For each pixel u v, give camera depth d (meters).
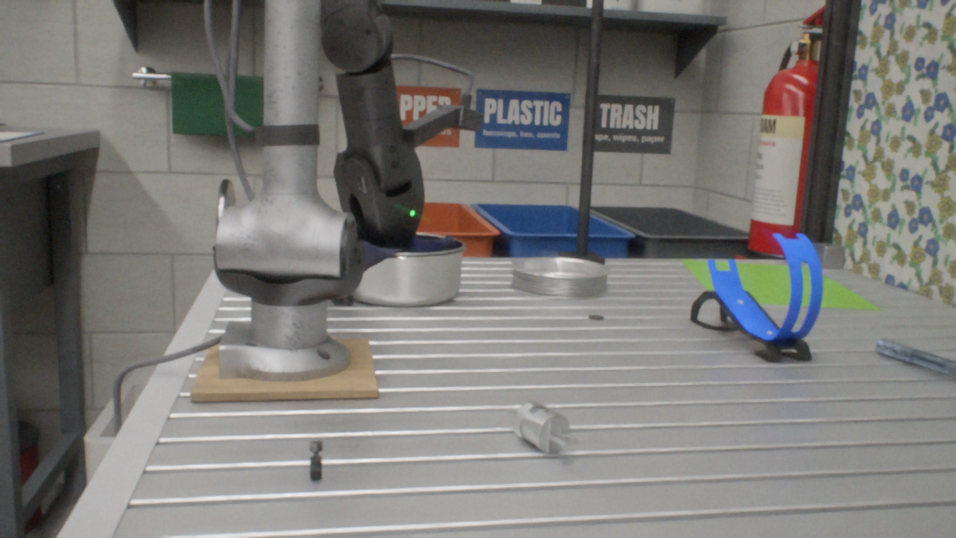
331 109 2.151
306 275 0.716
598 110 2.266
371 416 0.666
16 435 1.668
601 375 0.791
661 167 2.329
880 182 1.300
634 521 0.526
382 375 0.764
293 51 0.696
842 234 1.393
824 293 1.192
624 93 2.271
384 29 0.928
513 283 1.143
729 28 2.152
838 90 1.378
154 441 0.609
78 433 2.103
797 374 0.819
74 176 2.079
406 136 0.990
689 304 1.091
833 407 0.732
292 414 0.669
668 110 2.298
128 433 0.621
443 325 0.940
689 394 0.749
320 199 0.729
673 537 0.499
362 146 0.957
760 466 0.604
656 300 1.106
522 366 0.807
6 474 1.648
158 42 2.052
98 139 2.055
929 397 0.774
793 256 0.836
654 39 2.256
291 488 0.540
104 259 2.129
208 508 0.510
